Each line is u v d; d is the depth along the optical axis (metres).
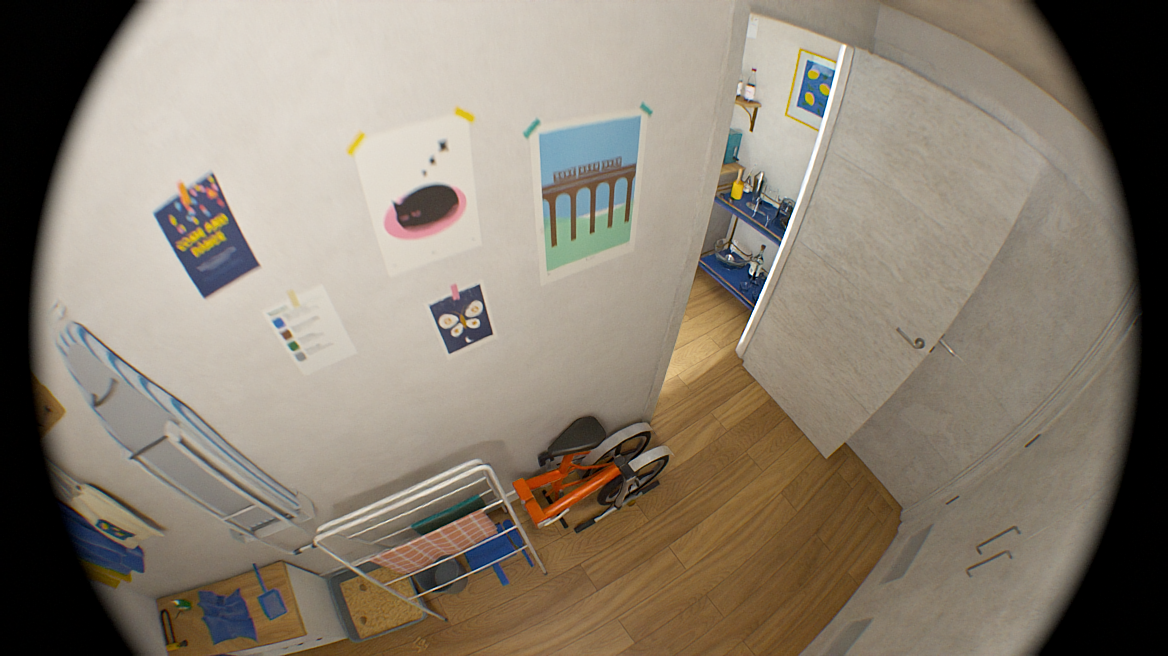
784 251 1.881
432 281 0.812
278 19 0.310
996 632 0.339
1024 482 0.710
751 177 2.556
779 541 1.693
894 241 1.260
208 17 0.225
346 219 0.608
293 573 1.141
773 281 2.029
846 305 1.603
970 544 0.815
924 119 0.916
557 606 1.506
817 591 1.478
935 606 0.717
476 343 1.014
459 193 0.711
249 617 0.884
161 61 0.209
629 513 1.832
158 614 0.653
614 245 1.055
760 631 1.377
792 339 2.000
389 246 0.697
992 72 0.607
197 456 0.609
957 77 0.762
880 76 0.990
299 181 0.508
